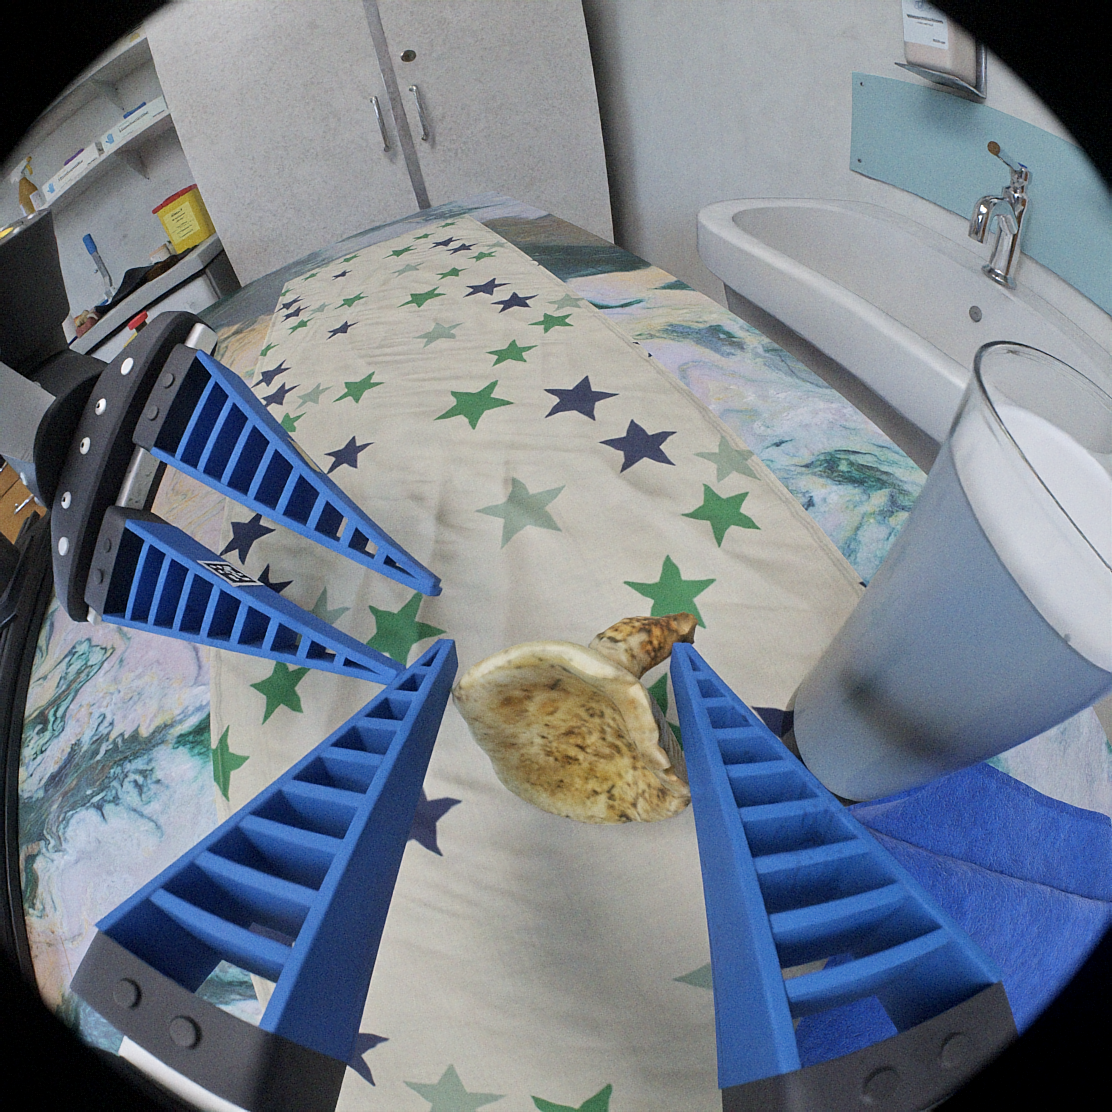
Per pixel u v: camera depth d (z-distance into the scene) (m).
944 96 0.214
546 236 0.472
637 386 0.269
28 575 0.233
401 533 0.228
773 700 0.156
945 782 0.117
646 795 0.106
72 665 0.213
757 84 0.466
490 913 0.127
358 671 0.108
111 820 0.149
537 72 0.661
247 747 0.171
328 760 0.073
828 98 0.376
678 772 0.092
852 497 0.203
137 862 0.137
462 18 0.509
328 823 0.066
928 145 0.292
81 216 0.679
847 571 0.180
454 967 0.116
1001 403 0.062
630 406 0.259
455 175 0.818
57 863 0.129
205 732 0.178
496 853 0.140
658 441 0.239
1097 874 0.061
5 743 0.163
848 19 0.230
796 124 0.466
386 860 0.064
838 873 0.051
